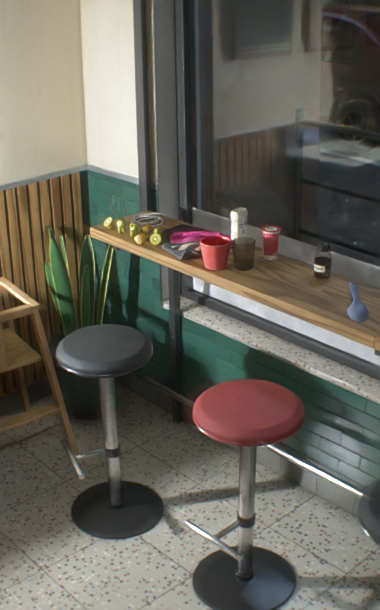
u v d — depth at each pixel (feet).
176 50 10.854
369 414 9.672
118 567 9.550
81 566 9.560
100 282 13.205
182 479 11.212
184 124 11.189
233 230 9.864
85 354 9.286
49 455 11.766
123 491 10.858
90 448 11.935
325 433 10.332
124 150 11.740
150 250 9.966
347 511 10.426
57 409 11.149
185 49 10.773
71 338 9.666
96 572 9.463
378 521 6.477
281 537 10.018
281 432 7.863
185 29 10.663
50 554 9.756
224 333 11.310
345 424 10.018
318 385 10.181
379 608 8.749
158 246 10.083
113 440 10.044
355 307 8.104
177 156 11.497
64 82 11.784
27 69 11.276
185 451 11.844
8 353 11.040
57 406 11.216
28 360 10.862
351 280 9.004
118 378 13.646
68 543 9.958
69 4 11.395
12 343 11.316
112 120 11.744
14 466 11.501
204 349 11.692
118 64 11.263
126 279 12.630
